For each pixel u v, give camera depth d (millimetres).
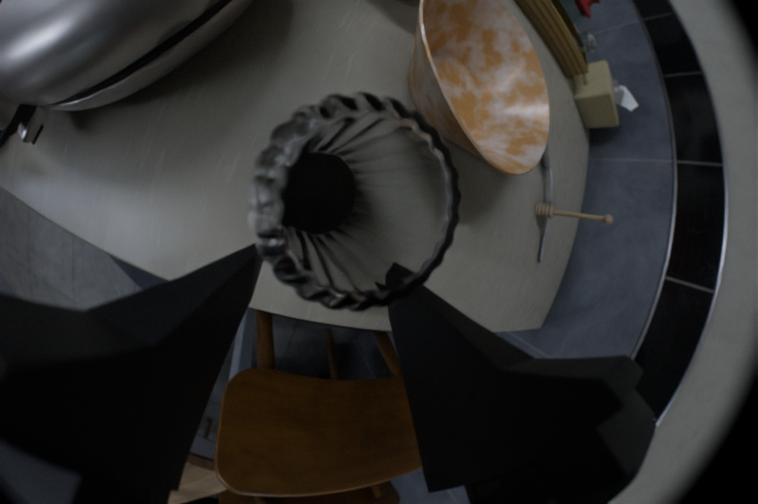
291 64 126
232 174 127
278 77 125
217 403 867
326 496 243
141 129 101
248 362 387
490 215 205
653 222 171
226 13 78
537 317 317
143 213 110
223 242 130
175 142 111
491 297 231
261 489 108
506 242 224
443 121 118
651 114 169
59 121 73
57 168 78
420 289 67
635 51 169
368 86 145
